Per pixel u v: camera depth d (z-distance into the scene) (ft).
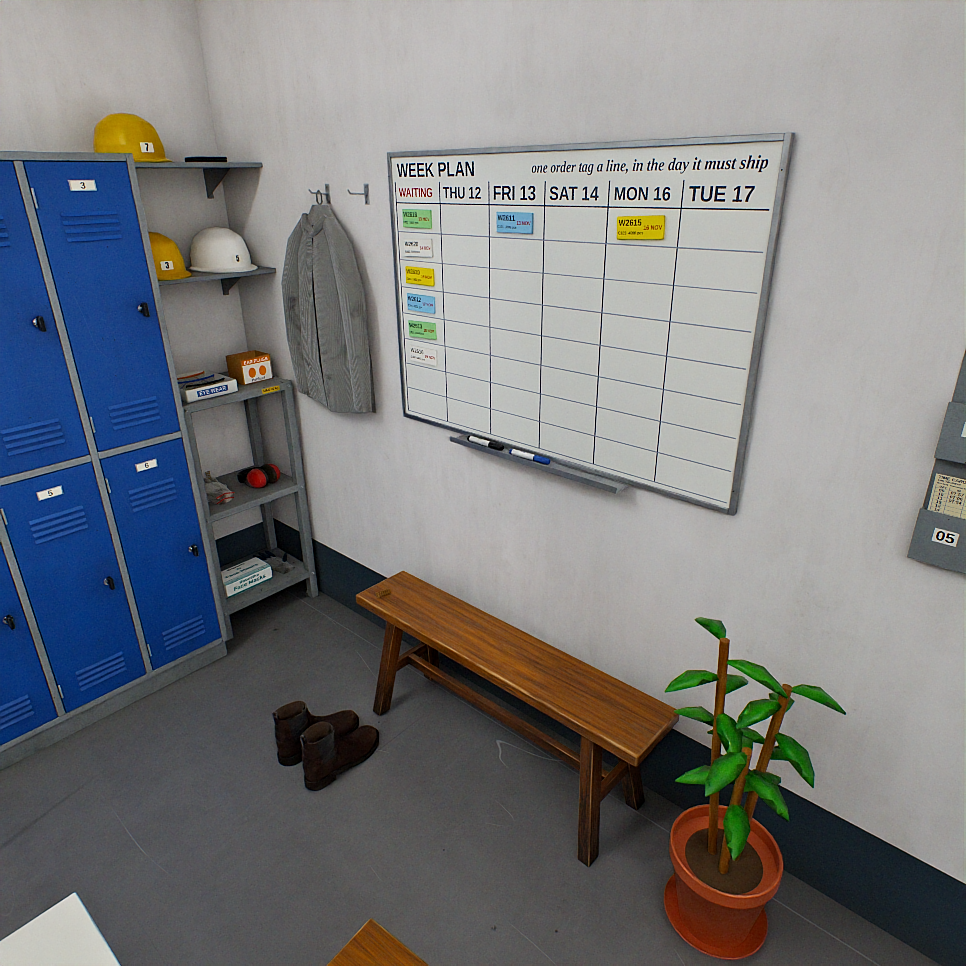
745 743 5.001
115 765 7.488
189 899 6.090
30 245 6.337
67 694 7.690
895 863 5.505
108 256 6.826
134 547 7.799
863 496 4.804
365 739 7.550
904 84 3.969
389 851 6.483
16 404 6.588
